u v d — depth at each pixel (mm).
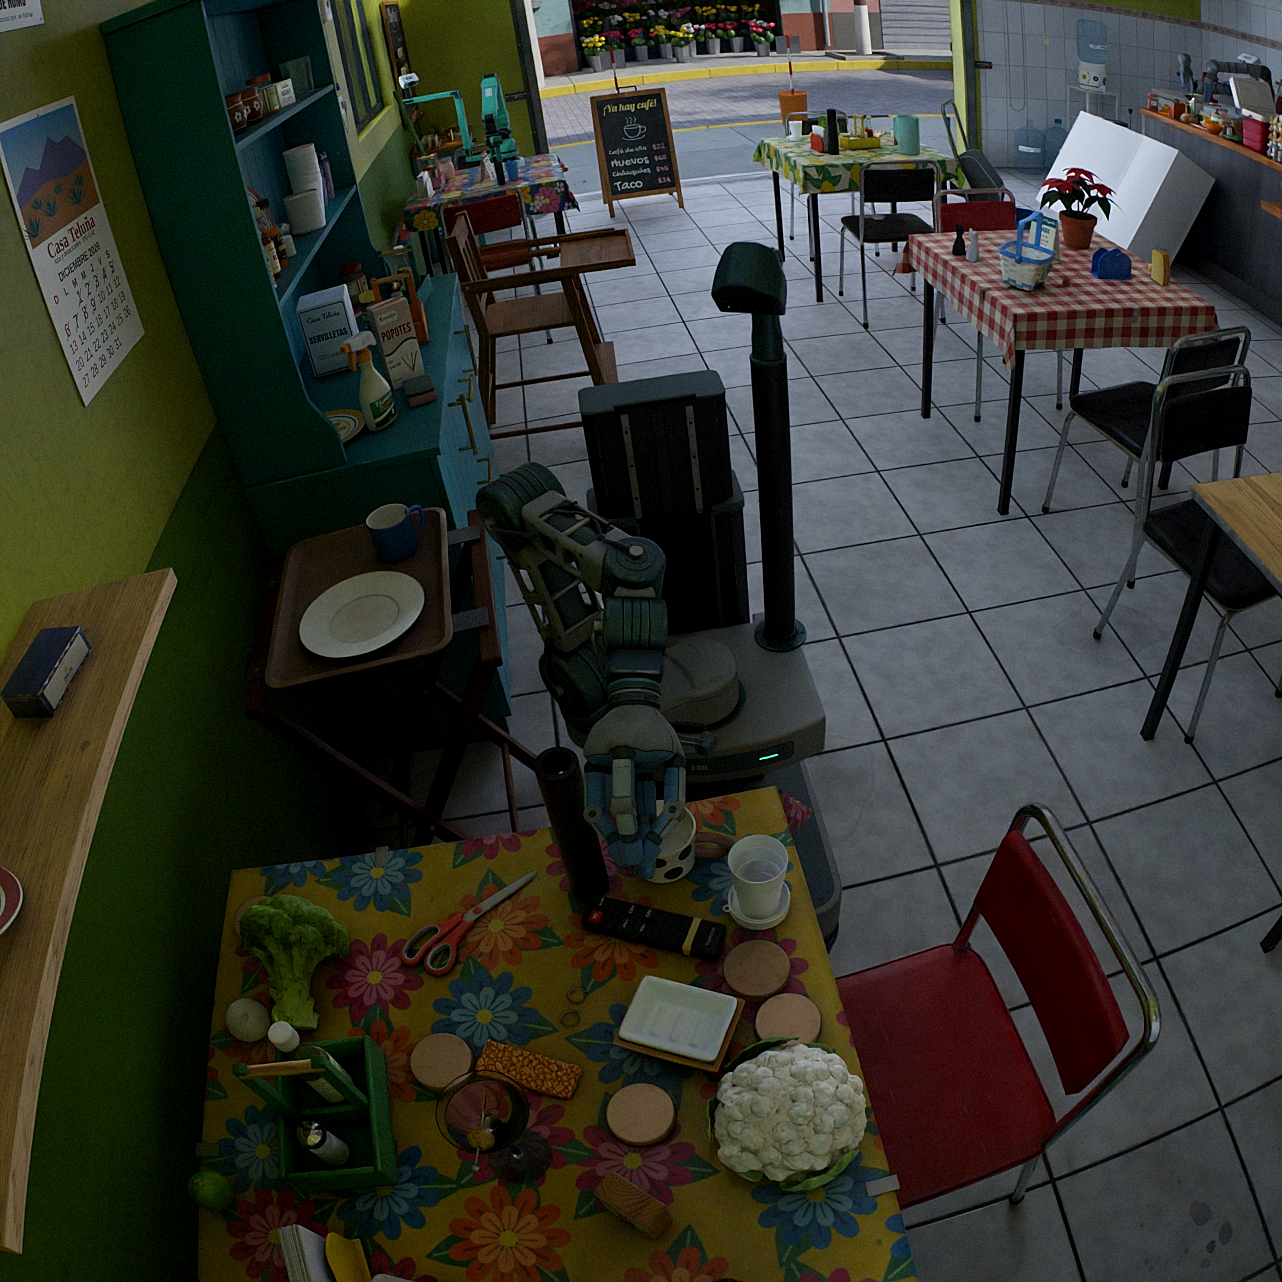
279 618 1602
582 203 6482
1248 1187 1215
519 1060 987
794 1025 975
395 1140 928
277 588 1719
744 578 1608
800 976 1045
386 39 4741
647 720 996
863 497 3083
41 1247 641
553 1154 905
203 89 1318
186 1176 997
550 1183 877
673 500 1478
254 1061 1015
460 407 2445
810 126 4756
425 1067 981
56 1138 759
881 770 2203
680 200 6030
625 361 4119
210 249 1524
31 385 1043
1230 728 2102
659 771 1481
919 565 2775
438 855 1250
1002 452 3212
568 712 1369
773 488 1385
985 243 2901
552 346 4361
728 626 1645
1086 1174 1352
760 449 1352
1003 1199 1358
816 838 1782
